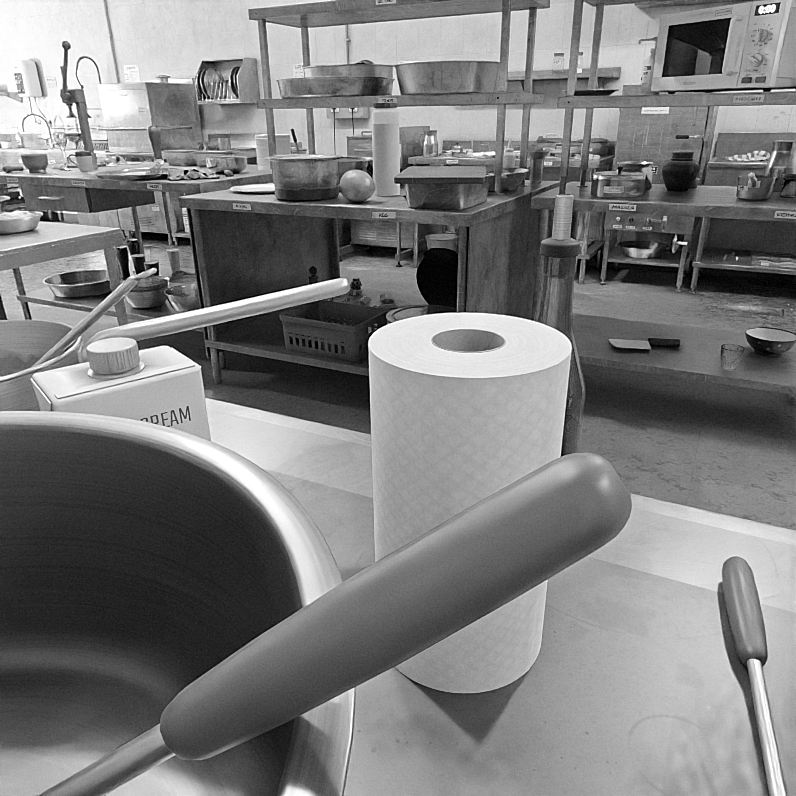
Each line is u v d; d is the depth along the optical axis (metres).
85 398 0.413
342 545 0.593
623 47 4.707
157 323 0.667
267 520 0.253
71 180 3.252
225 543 0.301
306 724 0.166
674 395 2.915
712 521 0.620
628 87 4.282
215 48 6.244
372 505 0.653
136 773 0.172
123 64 6.815
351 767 0.391
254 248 3.223
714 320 3.943
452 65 2.508
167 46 6.485
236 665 0.160
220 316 0.684
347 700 0.172
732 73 2.207
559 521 0.135
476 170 2.331
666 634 0.487
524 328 0.423
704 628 0.492
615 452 2.436
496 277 2.578
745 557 0.570
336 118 5.937
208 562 0.321
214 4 6.077
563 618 0.504
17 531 0.359
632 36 4.657
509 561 0.137
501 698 0.436
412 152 5.252
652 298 4.423
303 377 3.176
